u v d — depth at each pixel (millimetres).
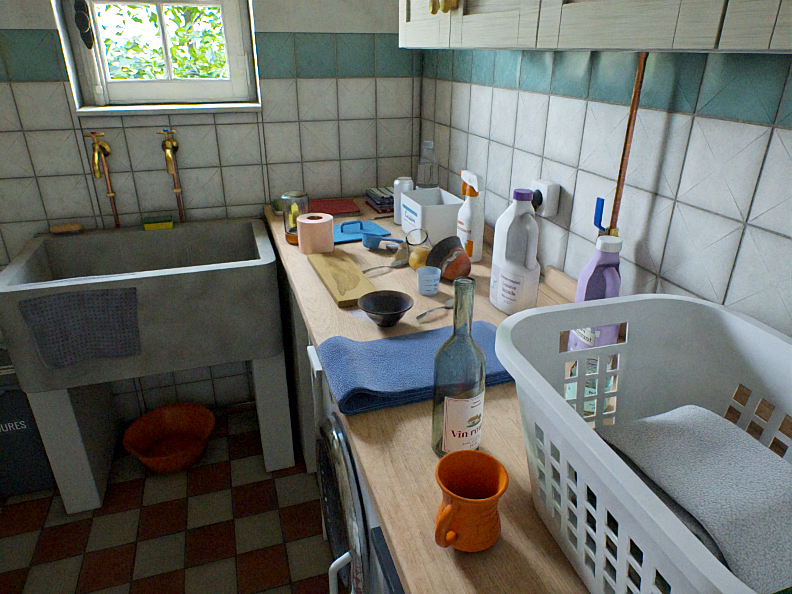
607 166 1164
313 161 2115
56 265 1906
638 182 1084
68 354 1551
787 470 558
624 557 509
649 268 1085
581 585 626
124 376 1661
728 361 730
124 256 1964
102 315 1560
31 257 1717
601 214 1086
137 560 1697
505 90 1526
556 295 1358
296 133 2052
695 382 770
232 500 1925
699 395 766
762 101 819
